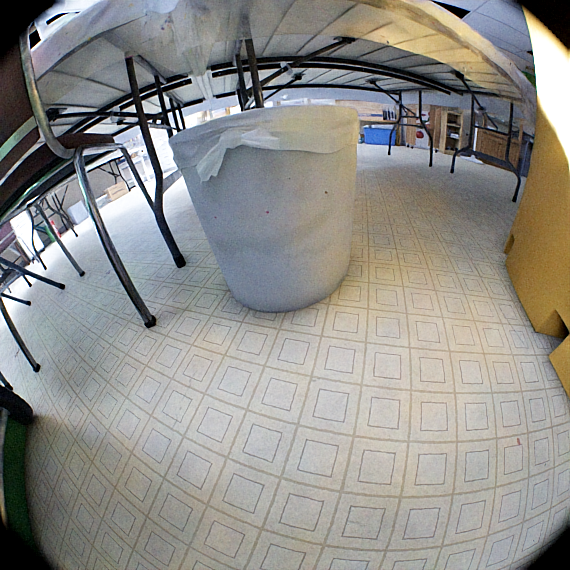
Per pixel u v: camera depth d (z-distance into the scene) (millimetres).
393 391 247
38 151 163
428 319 322
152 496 158
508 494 80
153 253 661
